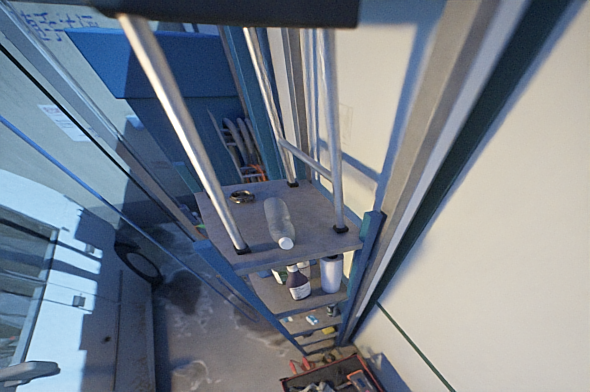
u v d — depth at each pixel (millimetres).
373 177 404
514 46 218
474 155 304
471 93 221
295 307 725
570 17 185
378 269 572
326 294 766
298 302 739
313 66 405
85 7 1419
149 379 1466
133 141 2118
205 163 255
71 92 690
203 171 262
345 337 1526
